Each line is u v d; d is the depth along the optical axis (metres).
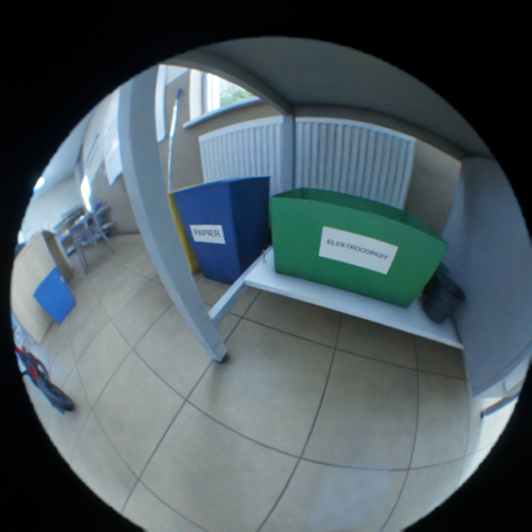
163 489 0.135
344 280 0.354
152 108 0.051
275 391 0.375
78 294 0.701
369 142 0.344
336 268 0.341
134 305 0.601
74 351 0.360
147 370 0.388
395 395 0.325
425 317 0.300
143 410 0.293
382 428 0.267
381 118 0.206
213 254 0.580
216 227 0.478
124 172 0.093
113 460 0.134
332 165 0.480
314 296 0.362
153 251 0.173
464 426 0.148
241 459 0.244
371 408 0.315
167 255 0.184
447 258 0.333
